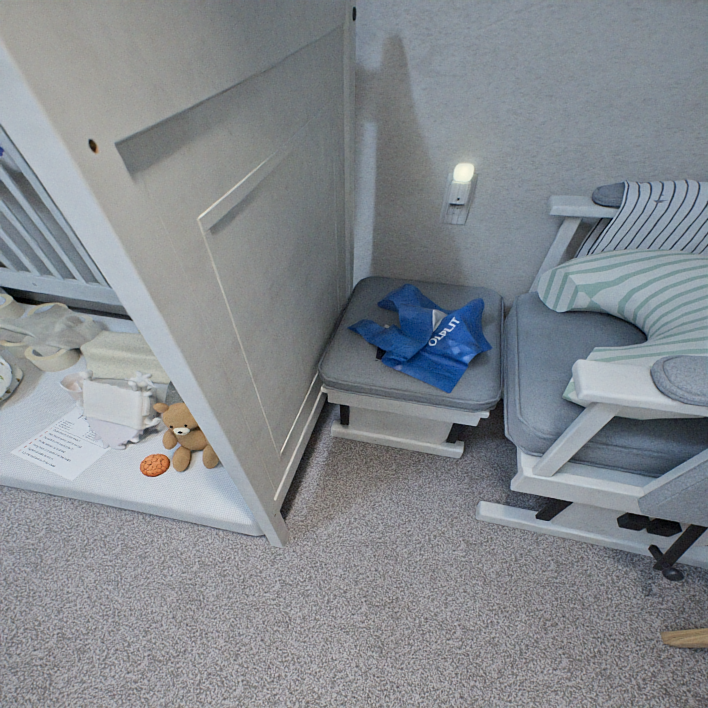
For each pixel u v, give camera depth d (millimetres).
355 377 825
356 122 862
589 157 828
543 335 792
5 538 947
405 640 793
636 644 794
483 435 1142
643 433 629
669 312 659
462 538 933
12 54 202
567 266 783
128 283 302
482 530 946
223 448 518
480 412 829
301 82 532
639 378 463
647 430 631
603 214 786
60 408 1051
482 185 903
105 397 900
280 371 668
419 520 964
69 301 1569
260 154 458
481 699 733
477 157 864
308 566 890
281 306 611
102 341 1119
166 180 320
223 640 795
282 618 820
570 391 615
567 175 858
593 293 764
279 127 492
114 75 260
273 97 466
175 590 860
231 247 432
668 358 461
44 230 1143
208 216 377
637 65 725
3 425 1013
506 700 732
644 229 782
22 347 1155
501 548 917
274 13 432
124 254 280
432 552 911
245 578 874
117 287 308
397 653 778
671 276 688
